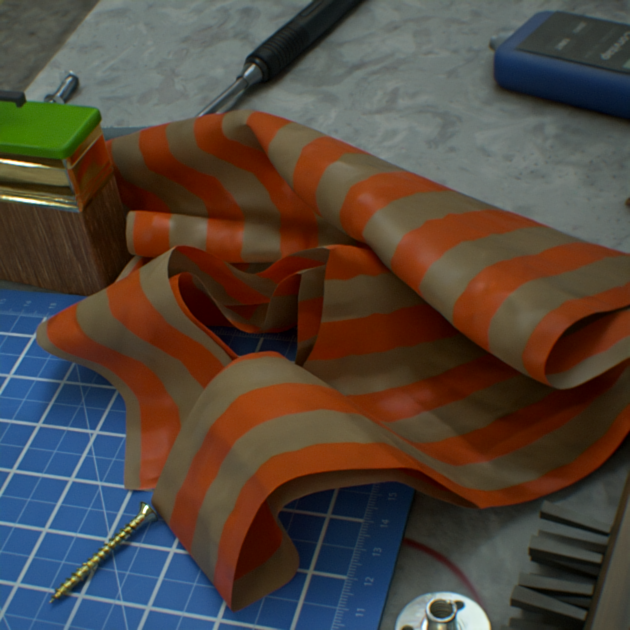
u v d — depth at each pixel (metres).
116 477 0.465
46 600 0.427
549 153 0.579
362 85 0.652
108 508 0.454
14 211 0.534
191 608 0.414
